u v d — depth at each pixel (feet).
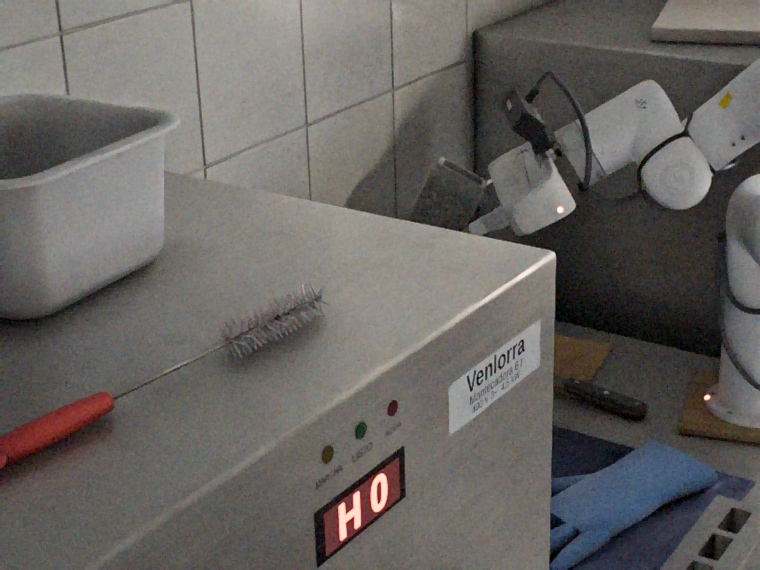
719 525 4.732
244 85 5.646
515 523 3.275
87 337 2.806
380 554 2.777
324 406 2.513
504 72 7.008
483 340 2.958
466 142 7.208
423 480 2.863
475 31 7.060
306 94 6.000
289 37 5.825
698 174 5.180
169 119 3.057
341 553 2.653
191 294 2.995
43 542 2.123
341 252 3.196
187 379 2.620
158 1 5.144
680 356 6.607
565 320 7.306
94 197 2.899
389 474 2.736
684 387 6.315
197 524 2.264
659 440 5.877
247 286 3.027
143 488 2.260
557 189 5.120
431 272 3.070
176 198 3.577
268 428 2.434
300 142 6.033
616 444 5.851
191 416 2.483
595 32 6.920
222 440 2.400
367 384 2.610
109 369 2.669
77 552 2.095
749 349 5.821
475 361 2.947
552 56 6.823
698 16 6.860
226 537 2.337
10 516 2.194
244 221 3.405
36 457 2.364
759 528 4.697
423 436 2.826
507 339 3.050
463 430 2.965
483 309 2.930
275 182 5.943
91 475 2.303
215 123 5.545
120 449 2.381
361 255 3.175
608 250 7.015
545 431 3.311
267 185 5.902
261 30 5.666
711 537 4.674
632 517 5.214
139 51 5.114
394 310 2.886
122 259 3.028
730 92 5.380
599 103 6.764
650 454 5.571
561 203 5.132
